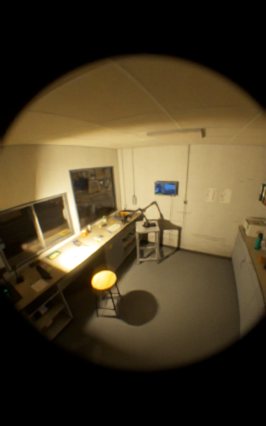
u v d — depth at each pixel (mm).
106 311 2070
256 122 924
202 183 2836
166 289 2458
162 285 2547
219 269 2846
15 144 1421
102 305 2169
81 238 2485
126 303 2210
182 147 2761
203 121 1067
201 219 3090
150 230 2818
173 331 1758
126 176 3504
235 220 2794
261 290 1314
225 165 2549
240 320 1676
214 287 2423
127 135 1688
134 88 550
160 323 1879
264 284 1361
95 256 2528
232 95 554
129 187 3574
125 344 1610
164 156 2967
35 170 1733
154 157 3061
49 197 1993
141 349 1548
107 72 411
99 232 2689
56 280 1551
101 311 2067
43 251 1983
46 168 1873
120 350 1533
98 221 3069
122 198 3777
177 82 496
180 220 3303
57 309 1654
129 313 2042
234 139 1868
